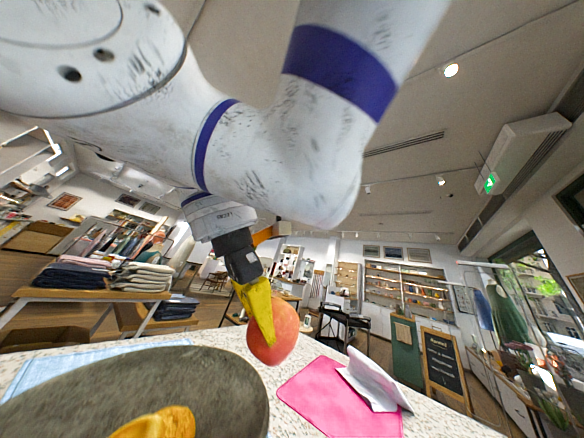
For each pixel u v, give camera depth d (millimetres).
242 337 517
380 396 375
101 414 181
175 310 1510
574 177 1599
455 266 4637
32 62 57
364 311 4892
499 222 2722
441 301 4378
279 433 239
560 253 1852
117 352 319
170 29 81
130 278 1203
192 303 1622
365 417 306
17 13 59
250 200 129
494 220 2701
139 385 217
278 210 136
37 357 269
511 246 3155
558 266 1899
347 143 109
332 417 288
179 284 5136
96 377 195
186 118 96
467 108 1621
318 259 7203
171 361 254
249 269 186
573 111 1307
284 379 362
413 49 90
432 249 5160
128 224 7512
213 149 105
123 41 69
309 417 277
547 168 1654
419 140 2039
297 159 110
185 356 267
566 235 1754
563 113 1377
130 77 69
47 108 62
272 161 113
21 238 4482
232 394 230
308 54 87
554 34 1113
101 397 189
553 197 1859
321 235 7346
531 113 1545
